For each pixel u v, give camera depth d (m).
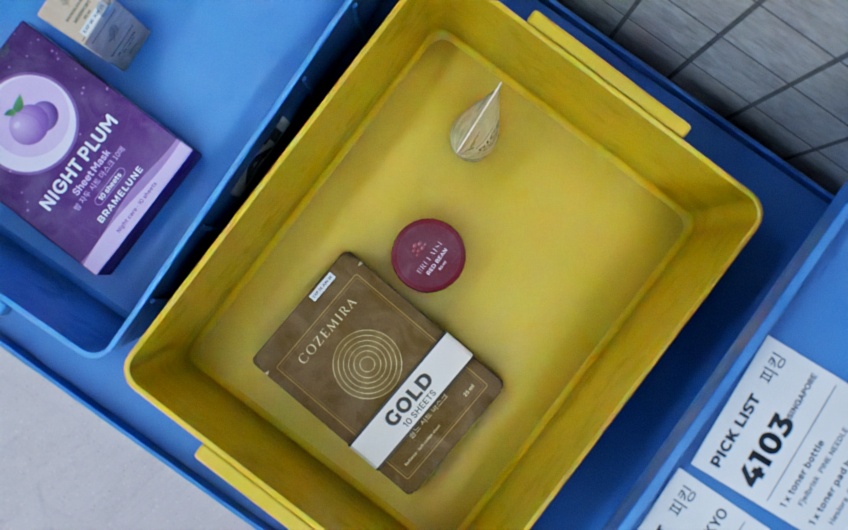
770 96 0.934
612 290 1.047
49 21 0.931
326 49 0.928
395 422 1.005
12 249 1.028
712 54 0.933
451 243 1.002
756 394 0.708
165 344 0.956
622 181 1.049
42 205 1.009
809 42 0.780
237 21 1.058
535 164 1.051
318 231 1.052
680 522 0.707
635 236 1.048
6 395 1.616
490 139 0.966
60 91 1.012
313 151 0.960
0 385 1.617
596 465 1.047
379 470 1.006
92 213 1.008
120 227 1.008
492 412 1.045
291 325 1.011
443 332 1.009
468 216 1.050
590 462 1.047
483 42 1.009
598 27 1.071
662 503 0.707
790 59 0.831
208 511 1.608
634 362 0.921
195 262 1.008
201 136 1.055
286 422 1.047
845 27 0.721
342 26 0.929
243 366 1.049
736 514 0.706
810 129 0.944
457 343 1.008
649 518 0.707
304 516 0.880
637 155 0.996
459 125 0.953
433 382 1.006
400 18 0.914
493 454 1.044
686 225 1.047
